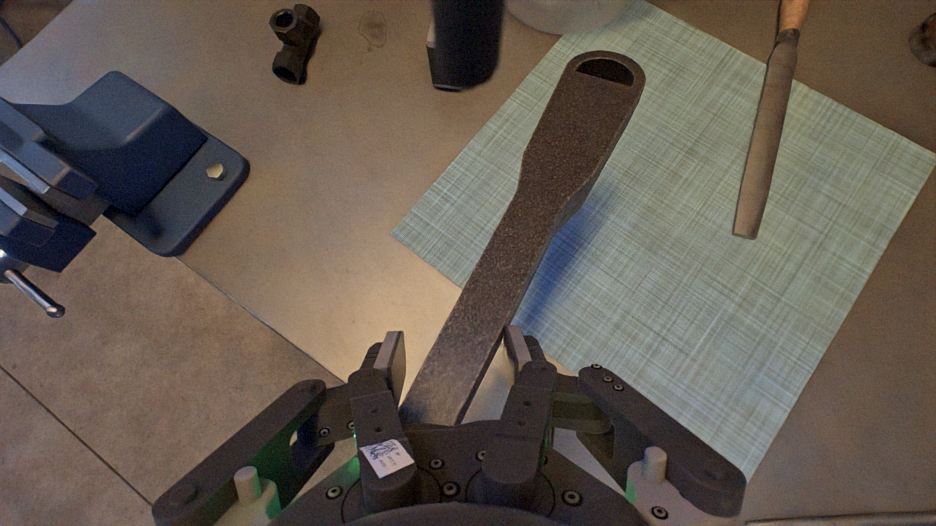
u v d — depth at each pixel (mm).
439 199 422
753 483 344
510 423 109
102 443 1207
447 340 177
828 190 405
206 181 425
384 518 58
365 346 388
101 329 1296
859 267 384
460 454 107
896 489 338
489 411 368
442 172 431
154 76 480
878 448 346
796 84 437
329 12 493
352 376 146
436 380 169
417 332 390
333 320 396
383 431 108
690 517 94
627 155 424
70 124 360
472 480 99
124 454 1196
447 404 165
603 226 406
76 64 490
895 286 380
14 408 1245
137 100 385
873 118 424
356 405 120
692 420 357
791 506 338
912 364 362
